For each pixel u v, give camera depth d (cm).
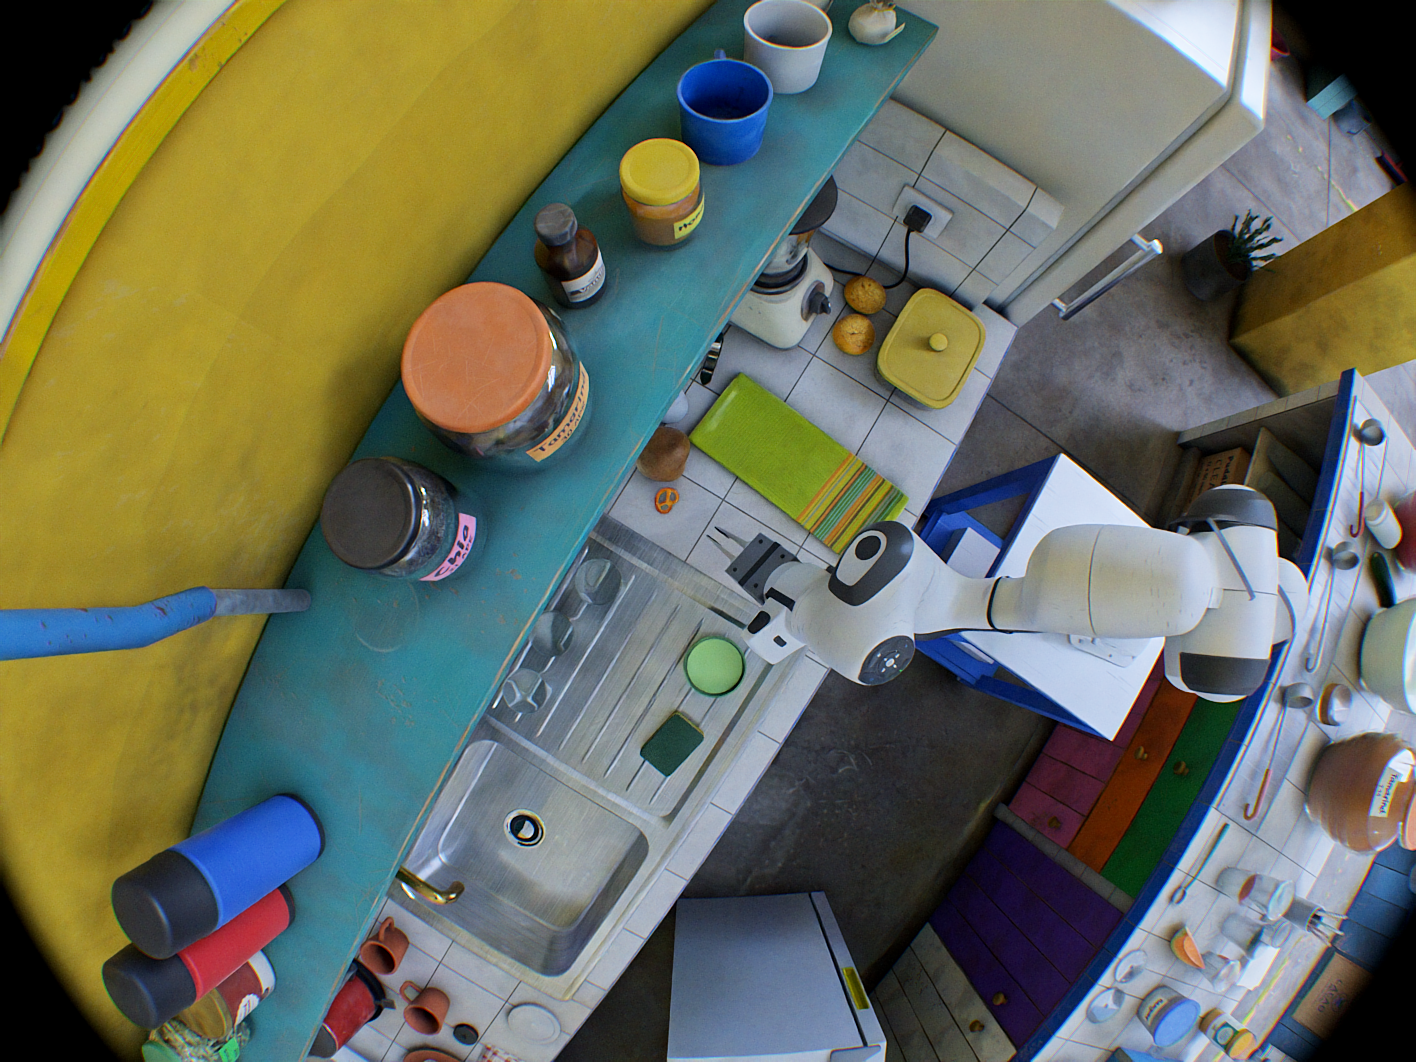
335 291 44.2
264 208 32.1
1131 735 157.2
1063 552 60.3
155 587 39.9
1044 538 64.2
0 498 21.9
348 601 59.0
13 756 27.3
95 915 40.8
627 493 118.2
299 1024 56.3
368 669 58.8
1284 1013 201.3
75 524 29.1
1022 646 117.0
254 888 43.7
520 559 59.6
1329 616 116.2
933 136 82.4
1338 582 116.6
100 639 28.1
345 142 34.8
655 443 111.8
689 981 148.4
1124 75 56.5
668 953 199.7
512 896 130.8
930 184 90.0
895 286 117.9
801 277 104.8
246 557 50.9
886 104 82.5
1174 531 201.9
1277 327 184.1
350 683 58.7
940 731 205.1
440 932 113.1
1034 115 72.6
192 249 28.5
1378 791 87.8
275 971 56.6
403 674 58.9
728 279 61.2
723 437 117.6
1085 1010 111.1
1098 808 152.6
